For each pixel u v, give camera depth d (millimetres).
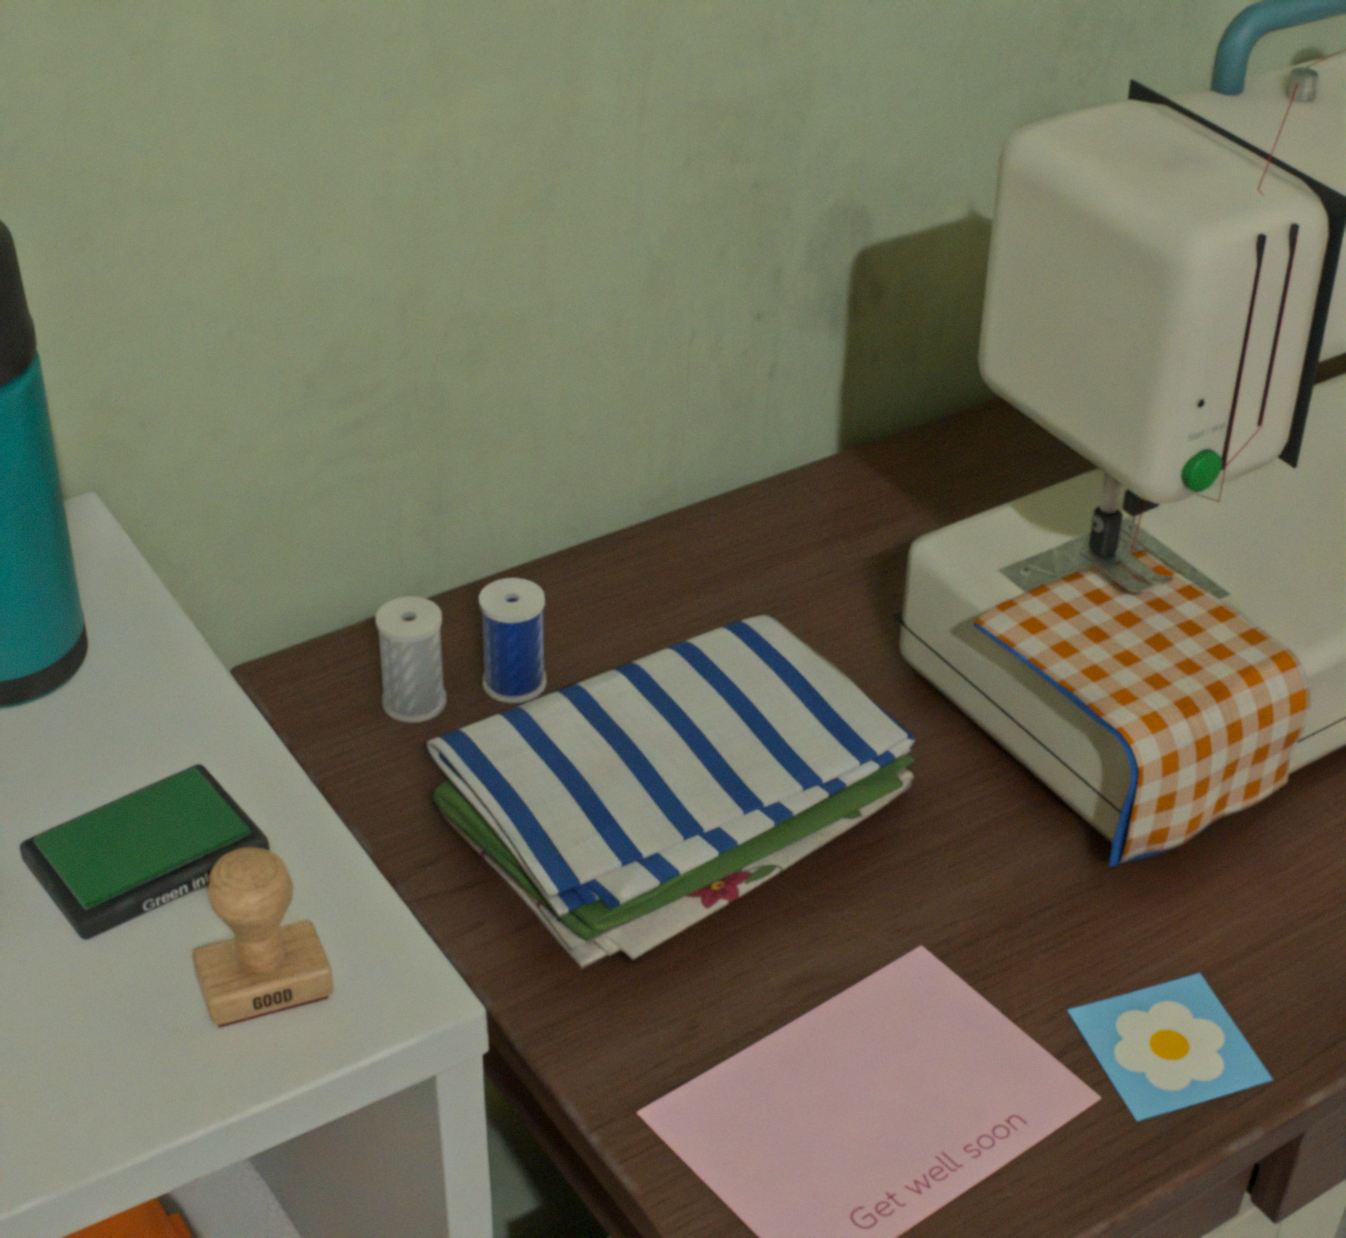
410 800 986
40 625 829
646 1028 881
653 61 1036
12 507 795
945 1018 887
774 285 1155
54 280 921
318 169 966
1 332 760
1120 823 926
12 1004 723
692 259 1115
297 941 729
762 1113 846
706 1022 885
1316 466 1075
